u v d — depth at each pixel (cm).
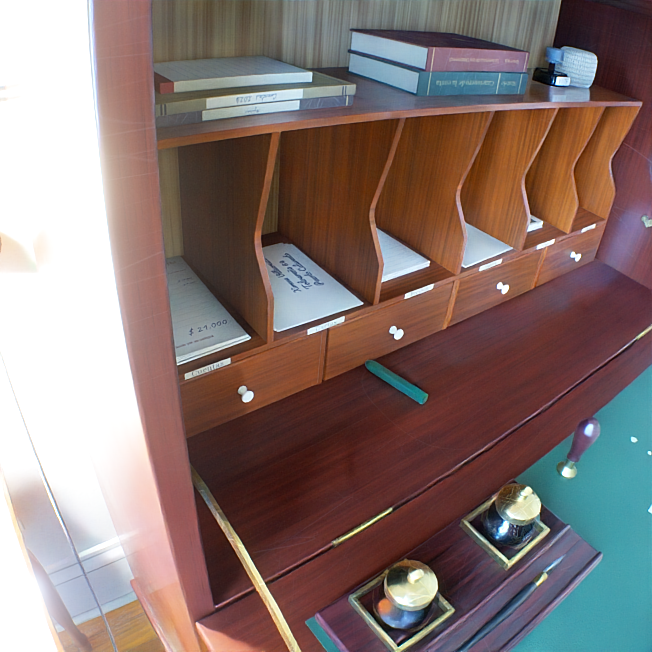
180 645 63.6
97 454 61.1
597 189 92.9
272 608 27.9
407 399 63.9
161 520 31.7
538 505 43.6
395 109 50.6
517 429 61.9
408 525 49.3
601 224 92.9
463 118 62.1
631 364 72.4
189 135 39.4
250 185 49.2
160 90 42.0
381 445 57.6
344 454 56.2
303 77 48.6
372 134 55.0
